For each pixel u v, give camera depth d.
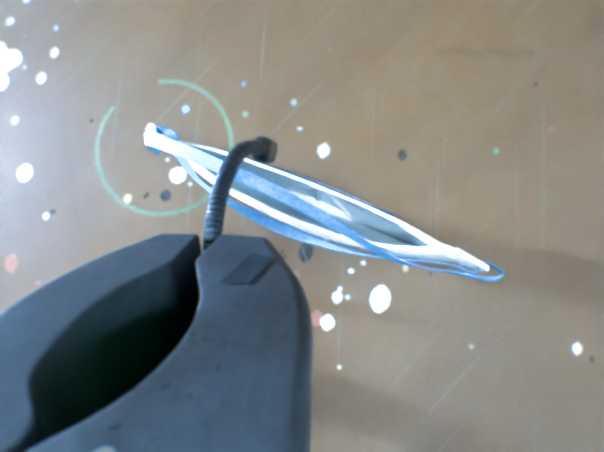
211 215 0.136
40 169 0.311
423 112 0.302
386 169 0.298
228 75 0.314
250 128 0.307
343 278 0.289
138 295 0.101
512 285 0.283
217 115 0.310
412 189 0.295
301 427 0.063
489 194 0.292
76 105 0.317
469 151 0.297
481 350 0.278
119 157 0.310
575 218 0.287
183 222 0.300
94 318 0.088
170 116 0.312
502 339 0.278
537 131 0.296
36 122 0.317
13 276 0.302
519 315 0.280
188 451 0.058
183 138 0.309
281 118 0.307
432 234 0.290
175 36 0.320
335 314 0.286
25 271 0.302
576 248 0.284
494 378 0.275
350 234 0.188
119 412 0.063
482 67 0.304
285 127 0.306
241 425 0.061
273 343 0.076
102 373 0.093
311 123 0.305
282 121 0.307
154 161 0.308
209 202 0.138
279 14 0.318
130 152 0.310
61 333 0.079
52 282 0.095
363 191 0.297
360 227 0.285
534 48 0.304
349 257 0.291
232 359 0.073
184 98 0.313
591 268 0.282
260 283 0.097
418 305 0.284
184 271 0.121
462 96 0.302
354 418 0.277
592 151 0.292
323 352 0.283
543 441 0.269
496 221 0.289
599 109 0.296
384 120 0.303
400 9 0.314
